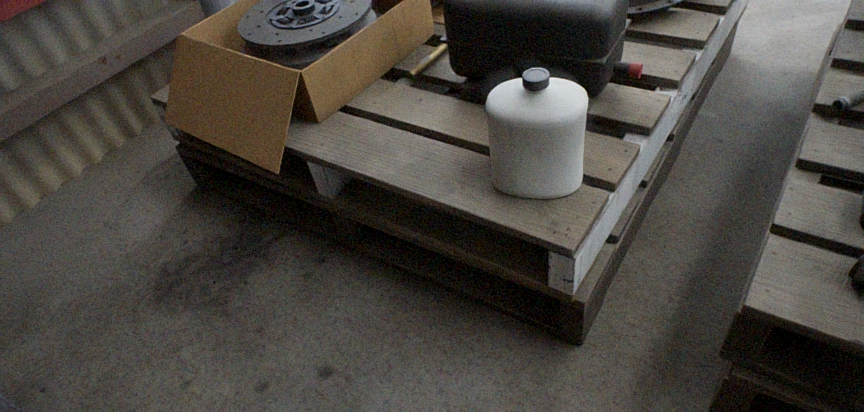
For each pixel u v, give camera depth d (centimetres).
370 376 109.7
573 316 102.1
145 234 149.4
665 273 116.8
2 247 154.2
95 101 171.5
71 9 158.5
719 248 119.3
